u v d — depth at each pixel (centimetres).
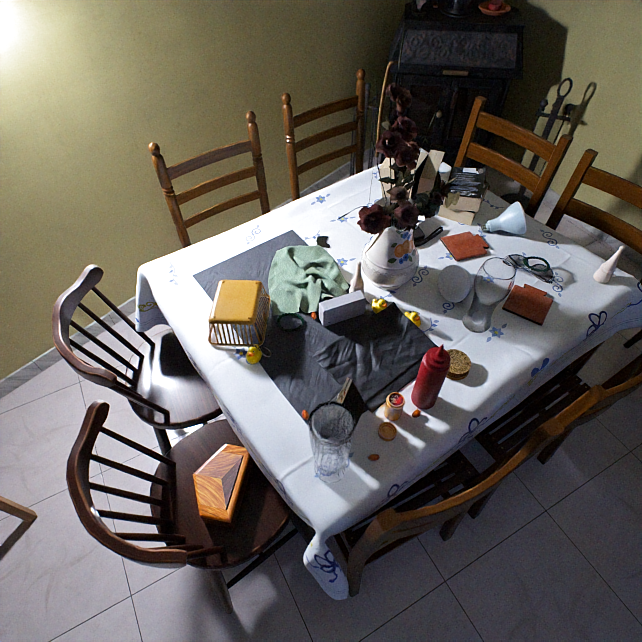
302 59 209.5
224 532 110.7
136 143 170.5
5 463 167.3
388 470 88.7
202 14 162.9
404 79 226.4
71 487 84.4
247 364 105.4
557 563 145.0
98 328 203.1
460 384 101.6
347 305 109.5
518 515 154.4
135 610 137.5
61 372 192.8
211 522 110.3
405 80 226.7
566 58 226.2
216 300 107.0
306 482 87.5
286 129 168.4
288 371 104.1
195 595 139.9
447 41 212.4
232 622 135.4
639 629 133.7
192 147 190.2
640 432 173.6
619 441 171.4
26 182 148.9
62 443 172.2
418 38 213.3
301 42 203.7
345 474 88.7
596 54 213.0
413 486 116.1
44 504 157.7
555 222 159.4
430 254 129.3
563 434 149.2
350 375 102.8
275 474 89.3
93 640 132.7
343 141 267.3
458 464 119.7
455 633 133.3
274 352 107.5
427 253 129.6
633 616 135.7
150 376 139.7
